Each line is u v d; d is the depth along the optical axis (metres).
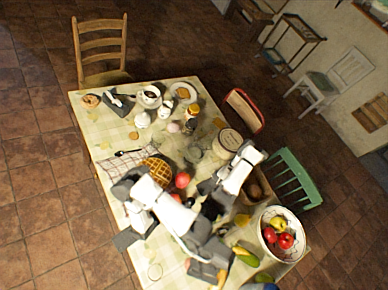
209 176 1.219
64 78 2.144
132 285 1.477
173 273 0.911
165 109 1.239
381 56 2.701
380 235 2.535
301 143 2.905
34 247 1.401
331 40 3.089
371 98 2.888
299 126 3.087
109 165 1.054
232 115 2.714
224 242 1.054
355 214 2.570
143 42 2.851
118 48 2.629
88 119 1.142
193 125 1.228
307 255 2.064
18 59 2.079
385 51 2.660
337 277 2.053
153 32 3.045
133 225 0.807
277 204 1.281
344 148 3.198
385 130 2.851
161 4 3.502
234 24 4.032
